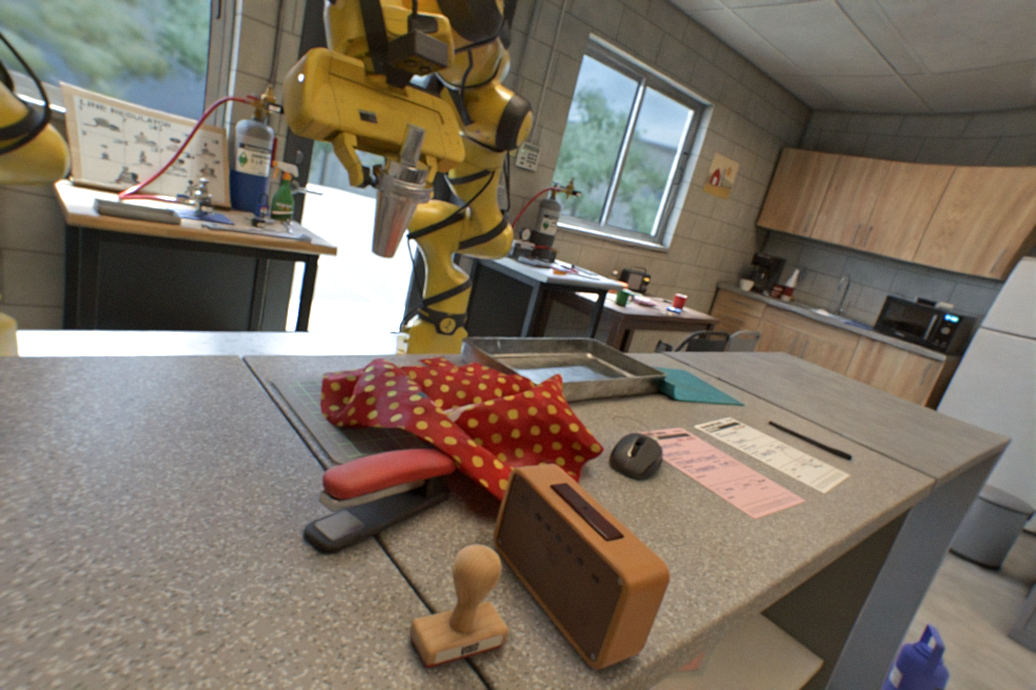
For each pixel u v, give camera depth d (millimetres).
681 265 4633
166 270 2235
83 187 1855
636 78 3739
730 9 3376
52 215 2024
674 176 4312
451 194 3177
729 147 4465
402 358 902
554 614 423
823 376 1686
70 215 1504
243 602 370
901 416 1427
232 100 2027
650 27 3486
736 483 760
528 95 3102
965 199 3982
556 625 423
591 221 3961
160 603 354
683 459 793
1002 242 3847
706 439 898
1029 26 3071
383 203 562
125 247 2121
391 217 568
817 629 1124
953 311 4280
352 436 614
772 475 821
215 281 2366
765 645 1115
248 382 683
